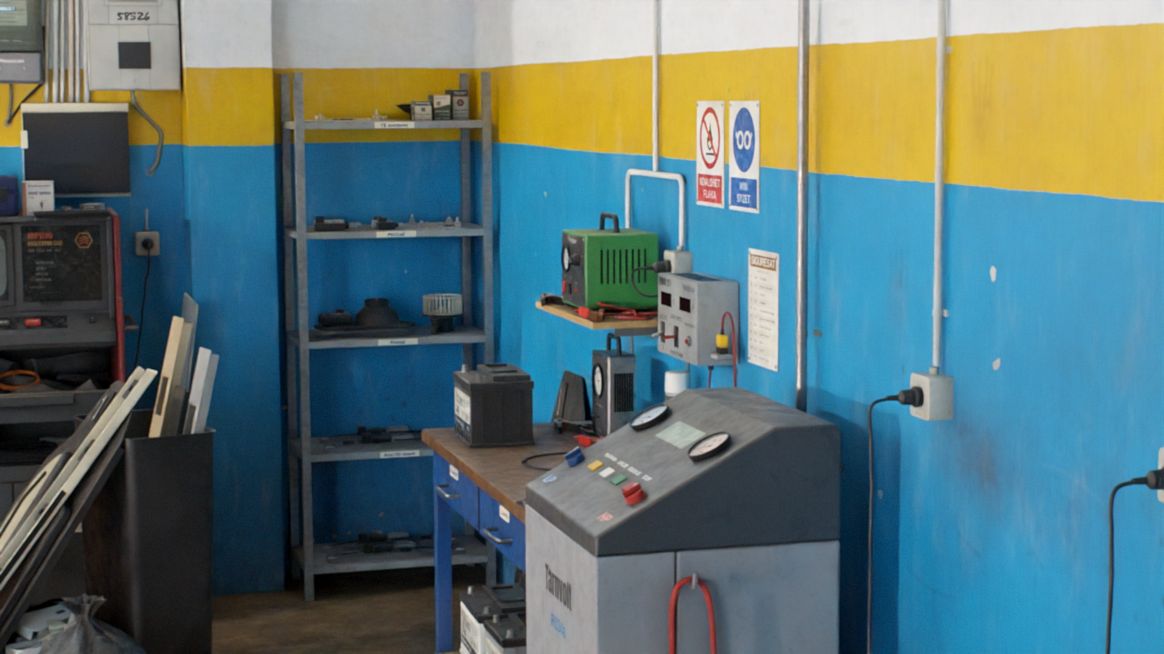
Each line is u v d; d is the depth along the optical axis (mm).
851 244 4195
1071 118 3312
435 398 7589
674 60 5255
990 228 3599
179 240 7265
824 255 4336
